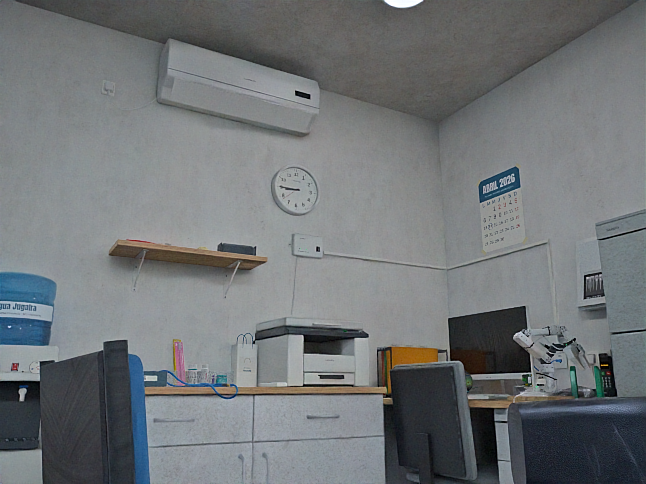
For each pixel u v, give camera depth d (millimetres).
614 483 534
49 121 2465
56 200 2408
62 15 2595
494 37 2768
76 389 614
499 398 2369
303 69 3041
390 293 3164
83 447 583
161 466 1924
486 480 2109
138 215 2566
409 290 3234
